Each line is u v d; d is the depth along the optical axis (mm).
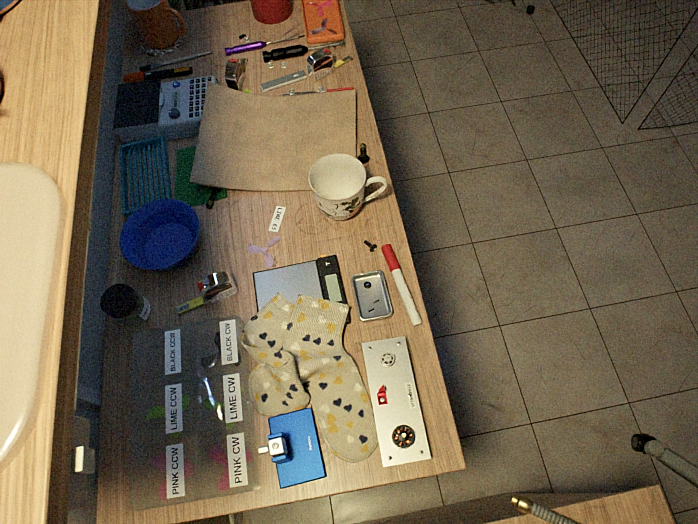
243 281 727
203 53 948
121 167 810
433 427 622
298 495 592
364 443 613
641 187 1714
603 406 1383
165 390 613
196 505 591
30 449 227
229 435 586
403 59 2050
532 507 614
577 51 2035
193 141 854
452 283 1576
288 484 589
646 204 1681
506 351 1468
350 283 718
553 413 1381
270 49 953
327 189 771
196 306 705
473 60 2031
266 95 897
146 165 822
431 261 1615
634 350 1452
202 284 675
